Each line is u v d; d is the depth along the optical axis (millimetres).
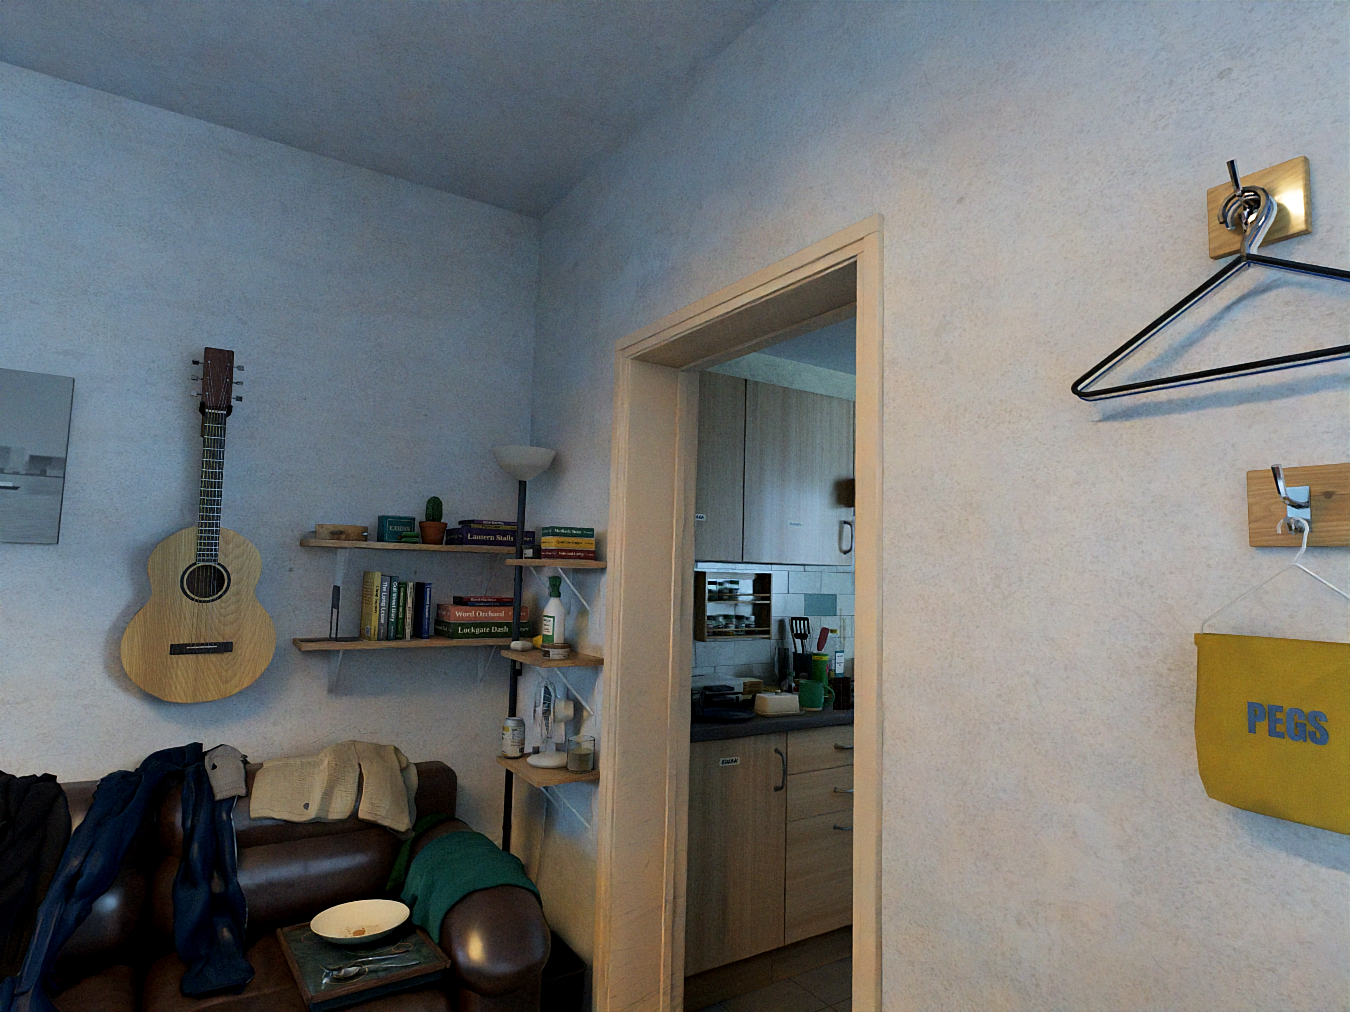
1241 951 883
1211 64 978
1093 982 1017
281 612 2329
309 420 2405
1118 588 1027
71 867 1689
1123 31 1076
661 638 2213
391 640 2349
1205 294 927
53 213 2085
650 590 2203
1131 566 1015
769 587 3308
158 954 1951
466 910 1809
